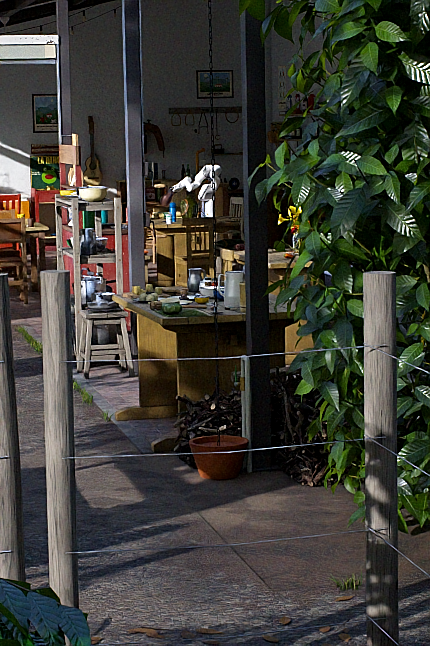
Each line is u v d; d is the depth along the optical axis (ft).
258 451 28.420
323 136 22.718
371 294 16.289
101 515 25.394
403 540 23.577
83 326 39.665
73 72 77.274
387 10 21.817
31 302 55.743
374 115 21.633
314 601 20.658
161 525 24.689
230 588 21.304
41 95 77.011
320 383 22.935
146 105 78.220
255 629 19.576
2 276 15.660
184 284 55.001
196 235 56.070
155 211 60.919
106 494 26.816
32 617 11.246
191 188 56.063
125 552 23.188
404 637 19.165
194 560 22.691
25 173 77.316
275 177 23.984
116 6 77.368
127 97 38.749
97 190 40.228
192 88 78.618
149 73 78.077
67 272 15.531
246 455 28.511
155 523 24.819
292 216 42.149
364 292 16.381
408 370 20.960
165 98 78.384
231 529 24.408
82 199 41.231
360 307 21.658
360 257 23.370
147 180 77.596
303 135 22.294
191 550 23.221
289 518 25.005
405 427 28.160
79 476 28.220
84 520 25.098
